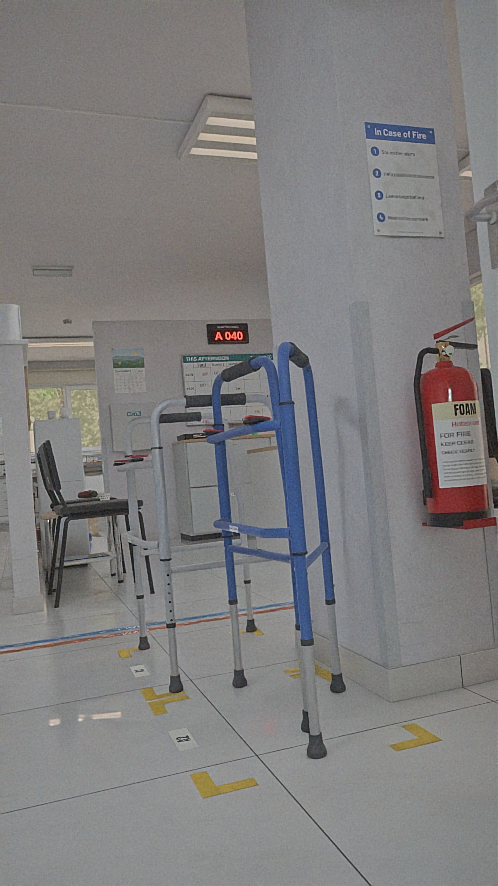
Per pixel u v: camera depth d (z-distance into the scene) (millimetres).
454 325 1694
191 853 1090
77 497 4990
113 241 5439
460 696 1685
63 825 1214
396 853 1042
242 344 6850
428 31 1852
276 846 1089
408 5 1837
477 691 1710
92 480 9998
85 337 8865
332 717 1618
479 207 1182
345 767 1349
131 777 1386
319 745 1402
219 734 1573
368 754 1399
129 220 5025
